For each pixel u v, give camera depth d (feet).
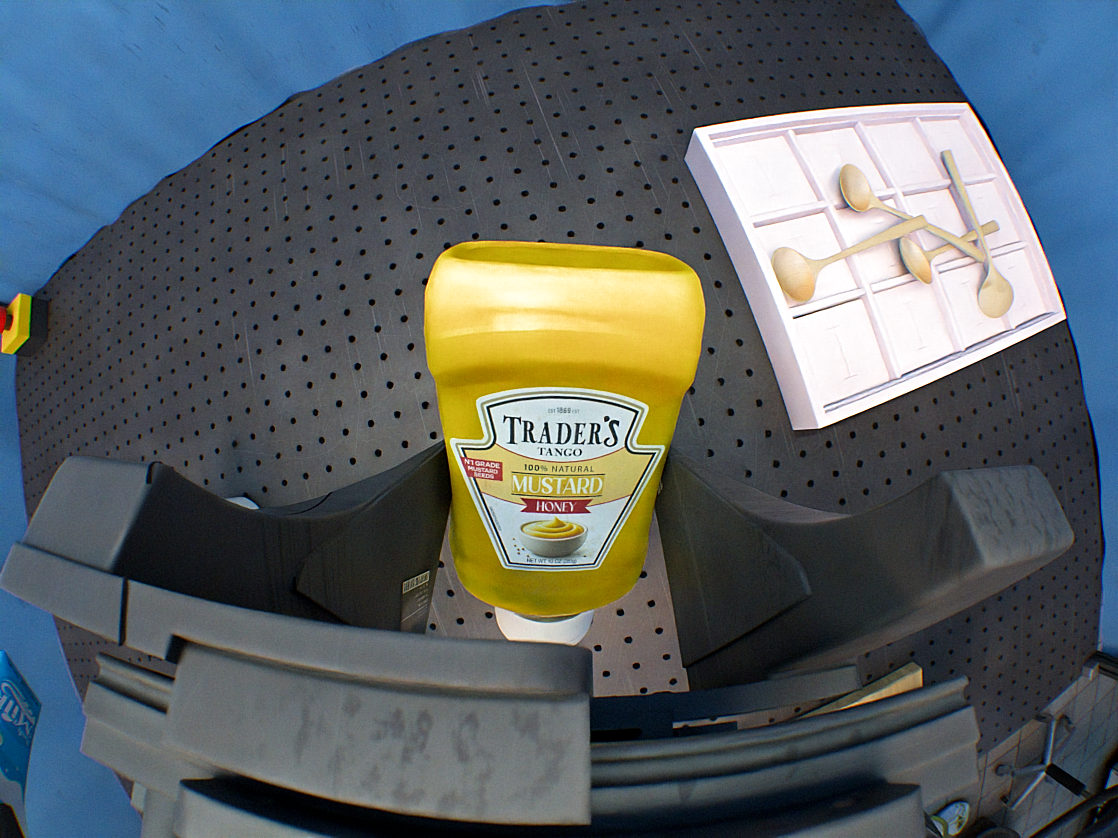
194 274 1.232
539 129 1.173
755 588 0.233
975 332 0.963
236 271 1.217
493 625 1.106
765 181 1.025
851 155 1.013
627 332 0.318
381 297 1.173
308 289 1.192
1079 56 0.554
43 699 1.009
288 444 1.170
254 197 1.230
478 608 1.111
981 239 0.917
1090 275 0.869
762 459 1.086
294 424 1.171
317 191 1.211
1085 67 0.554
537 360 0.325
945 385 1.056
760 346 1.101
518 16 1.209
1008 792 3.099
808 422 0.983
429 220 1.177
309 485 1.159
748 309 1.108
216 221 1.238
